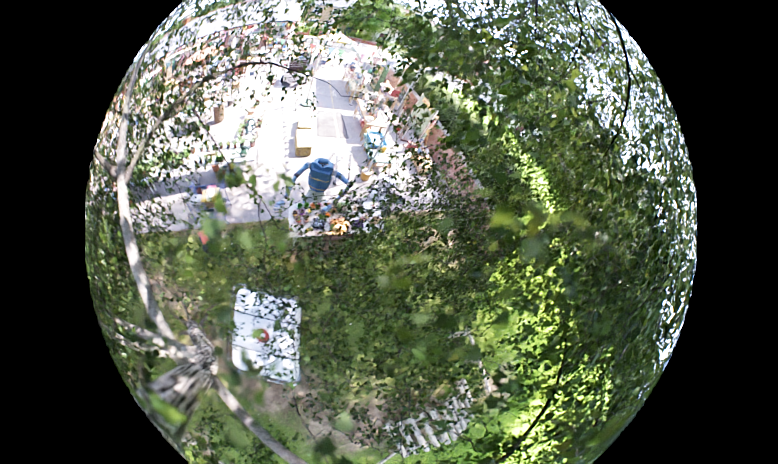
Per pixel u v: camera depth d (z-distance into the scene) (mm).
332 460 251
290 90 6727
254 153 3777
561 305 568
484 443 412
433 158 7658
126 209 236
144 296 302
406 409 998
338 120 6652
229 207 3633
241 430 1390
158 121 341
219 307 2637
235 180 405
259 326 2054
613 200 885
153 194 2417
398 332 353
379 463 1890
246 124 3918
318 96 7121
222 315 364
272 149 4888
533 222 307
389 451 2239
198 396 114
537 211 302
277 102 6014
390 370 622
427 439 2649
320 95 7216
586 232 262
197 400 253
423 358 586
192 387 282
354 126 6796
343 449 2051
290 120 5749
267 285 1625
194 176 3405
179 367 316
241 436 111
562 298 667
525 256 268
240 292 2159
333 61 10363
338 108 7093
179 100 435
